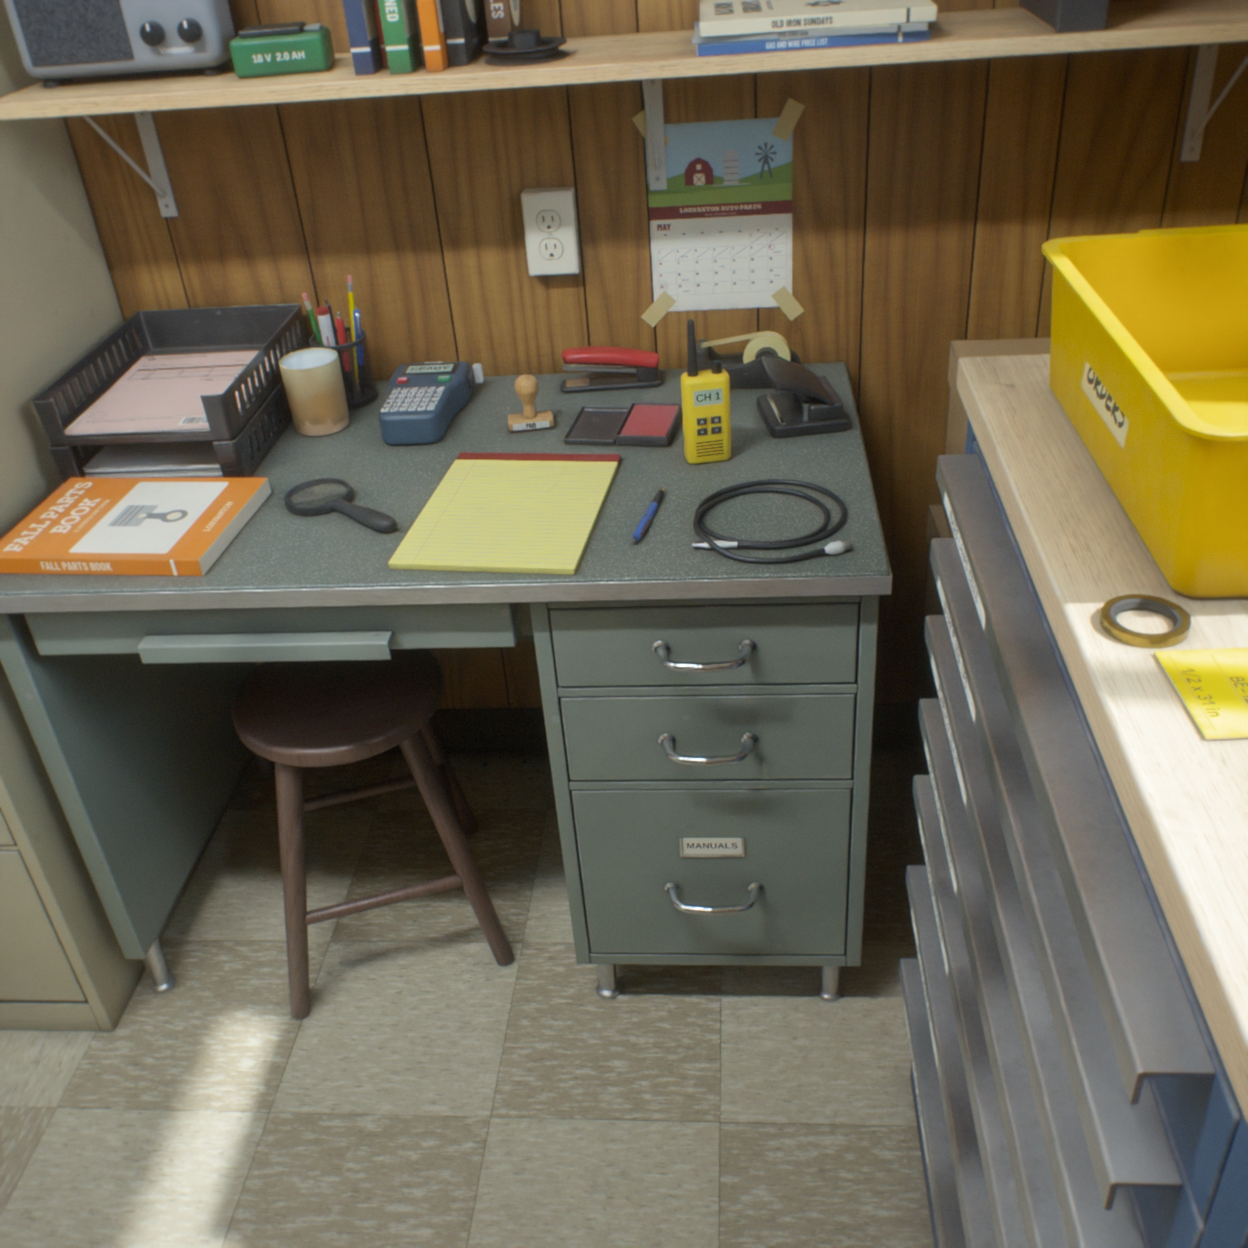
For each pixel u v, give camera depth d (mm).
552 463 1590
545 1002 1801
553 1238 1499
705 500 1478
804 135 1671
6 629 1480
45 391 1600
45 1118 1695
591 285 1806
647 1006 1782
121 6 1507
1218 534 726
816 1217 1498
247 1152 1628
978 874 1038
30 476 1625
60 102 1492
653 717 1480
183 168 1757
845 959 1682
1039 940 747
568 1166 1578
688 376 1522
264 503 1570
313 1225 1535
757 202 1723
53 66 1547
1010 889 887
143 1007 1847
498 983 1837
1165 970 607
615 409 1728
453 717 2261
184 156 1748
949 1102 1119
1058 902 762
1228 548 731
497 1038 1753
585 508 1478
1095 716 696
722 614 1393
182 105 1483
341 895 2014
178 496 1554
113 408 1665
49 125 1686
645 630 1412
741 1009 1765
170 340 1873
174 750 1894
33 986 1768
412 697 1693
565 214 1726
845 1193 1521
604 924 1679
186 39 1511
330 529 1497
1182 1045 571
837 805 1533
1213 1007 527
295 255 1814
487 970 1859
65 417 1642
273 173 1751
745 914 1649
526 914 1950
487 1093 1678
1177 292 997
